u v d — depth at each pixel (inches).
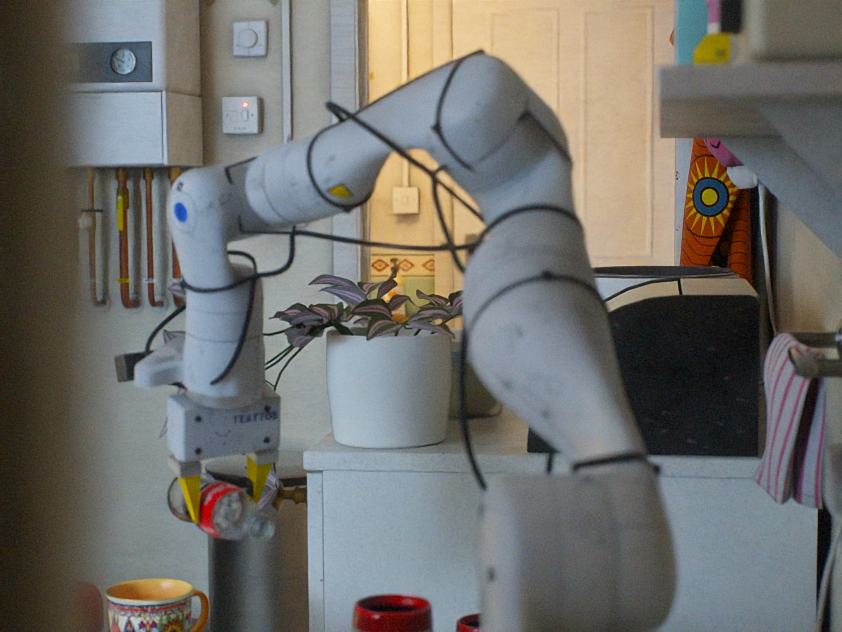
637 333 70.09
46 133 6.65
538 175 46.80
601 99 211.67
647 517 34.17
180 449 57.73
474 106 45.67
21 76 6.39
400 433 72.44
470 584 71.72
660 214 211.75
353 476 72.12
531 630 33.76
